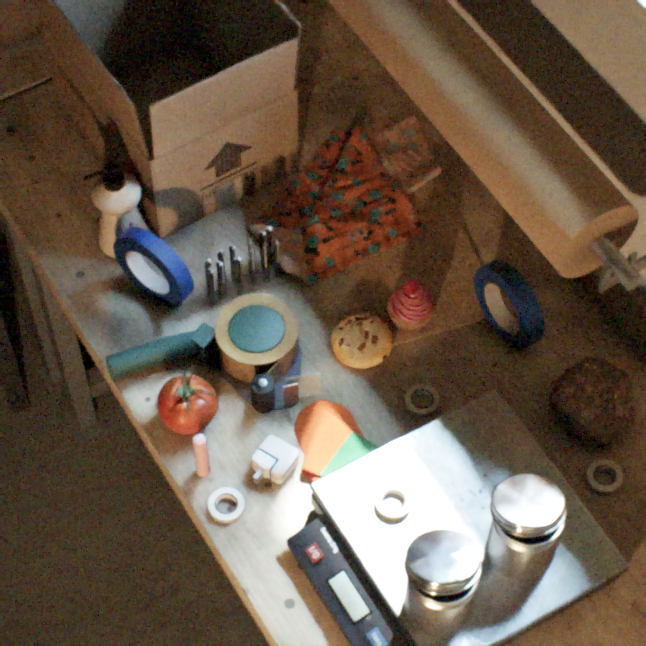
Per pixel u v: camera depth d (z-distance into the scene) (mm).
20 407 3057
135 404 2039
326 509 1900
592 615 1878
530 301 1997
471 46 1922
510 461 1937
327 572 1878
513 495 1790
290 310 2061
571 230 1784
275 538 1933
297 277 2154
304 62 2377
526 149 1834
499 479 1923
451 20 1949
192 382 1985
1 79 2355
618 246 1866
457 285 2145
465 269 2160
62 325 2725
